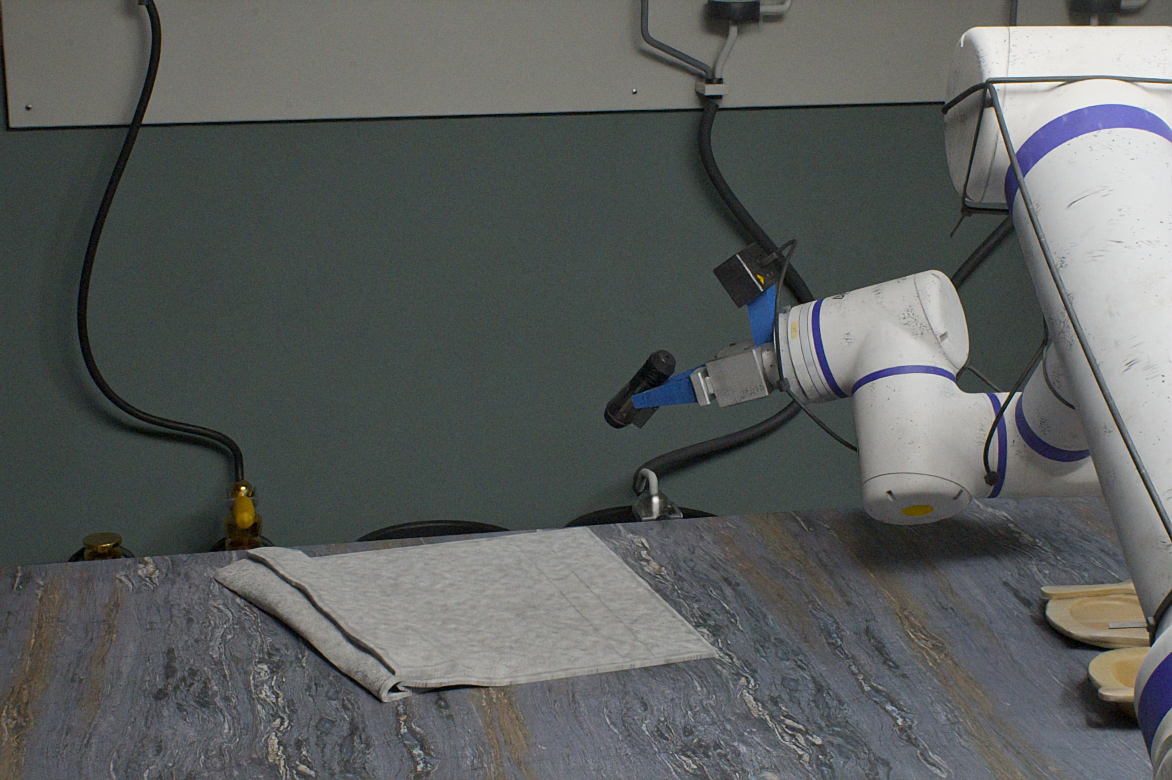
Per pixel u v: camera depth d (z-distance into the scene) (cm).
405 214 265.5
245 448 269.1
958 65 139.6
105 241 257.2
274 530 273.2
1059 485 188.5
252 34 252.9
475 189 266.8
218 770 153.6
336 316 267.1
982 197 137.4
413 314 269.5
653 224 274.0
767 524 207.2
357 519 275.6
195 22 250.8
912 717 163.4
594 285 274.4
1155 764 101.7
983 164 134.4
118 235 257.4
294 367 267.6
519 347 274.3
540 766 154.6
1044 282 125.9
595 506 283.4
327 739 158.8
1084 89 131.5
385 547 200.0
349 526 275.6
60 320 258.6
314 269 264.6
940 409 187.4
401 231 266.0
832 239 280.8
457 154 264.9
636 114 269.2
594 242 272.7
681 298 277.9
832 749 157.8
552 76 263.4
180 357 263.6
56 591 188.2
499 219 268.7
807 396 197.3
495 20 259.6
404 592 187.5
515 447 278.1
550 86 263.7
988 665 173.5
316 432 270.8
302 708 164.2
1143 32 136.3
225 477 269.5
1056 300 123.7
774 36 269.0
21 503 264.0
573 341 275.9
